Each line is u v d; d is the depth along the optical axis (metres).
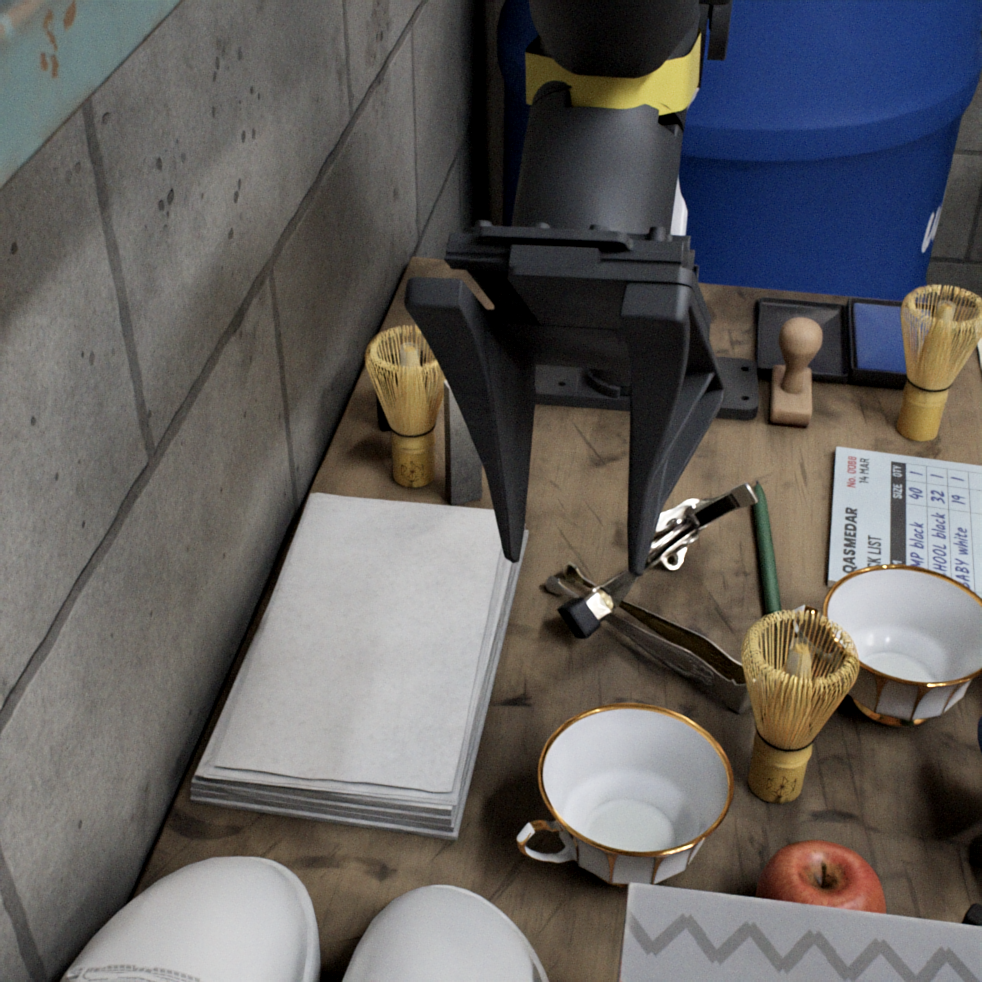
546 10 0.450
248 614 0.909
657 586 0.926
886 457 1.026
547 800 0.711
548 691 0.853
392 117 1.154
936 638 0.854
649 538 0.526
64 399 0.606
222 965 0.616
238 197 0.800
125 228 0.649
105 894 0.716
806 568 0.941
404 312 1.188
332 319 1.036
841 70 1.241
